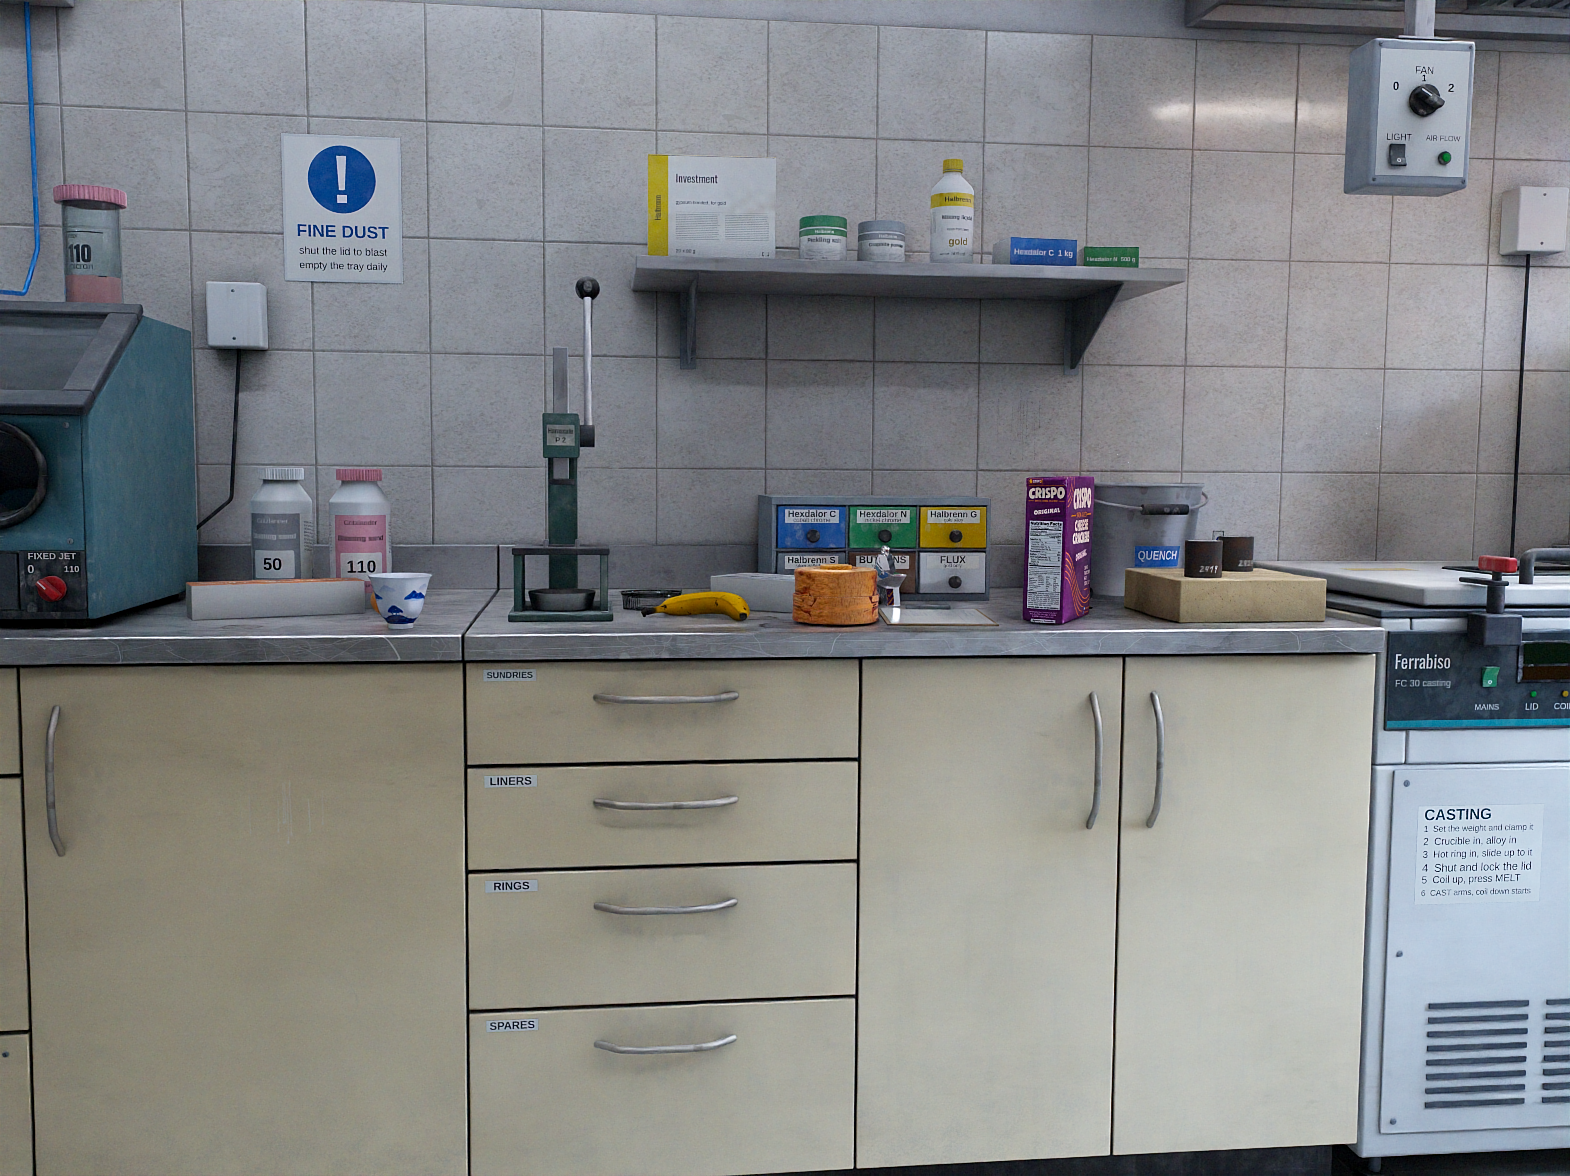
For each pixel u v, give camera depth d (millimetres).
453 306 2577
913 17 2644
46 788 1859
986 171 2676
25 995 1911
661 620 2113
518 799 1971
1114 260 2496
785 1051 2050
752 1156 2057
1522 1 2674
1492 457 2852
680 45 2587
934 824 2049
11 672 1874
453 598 2435
